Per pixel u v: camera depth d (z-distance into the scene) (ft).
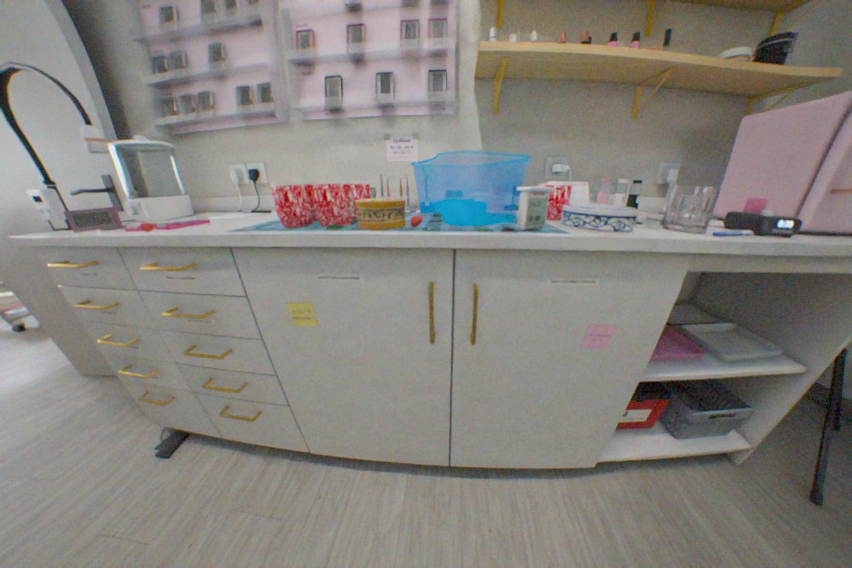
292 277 1.575
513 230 1.465
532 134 2.543
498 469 2.553
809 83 1.758
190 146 2.751
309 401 2.059
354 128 2.614
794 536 1.733
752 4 1.862
